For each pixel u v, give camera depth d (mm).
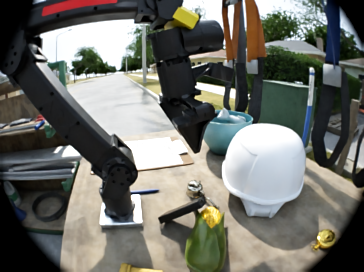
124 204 277
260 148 286
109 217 279
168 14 211
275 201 262
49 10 149
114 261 194
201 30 242
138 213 300
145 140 680
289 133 297
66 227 239
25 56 151
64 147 1101
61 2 153
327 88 315
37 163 945
